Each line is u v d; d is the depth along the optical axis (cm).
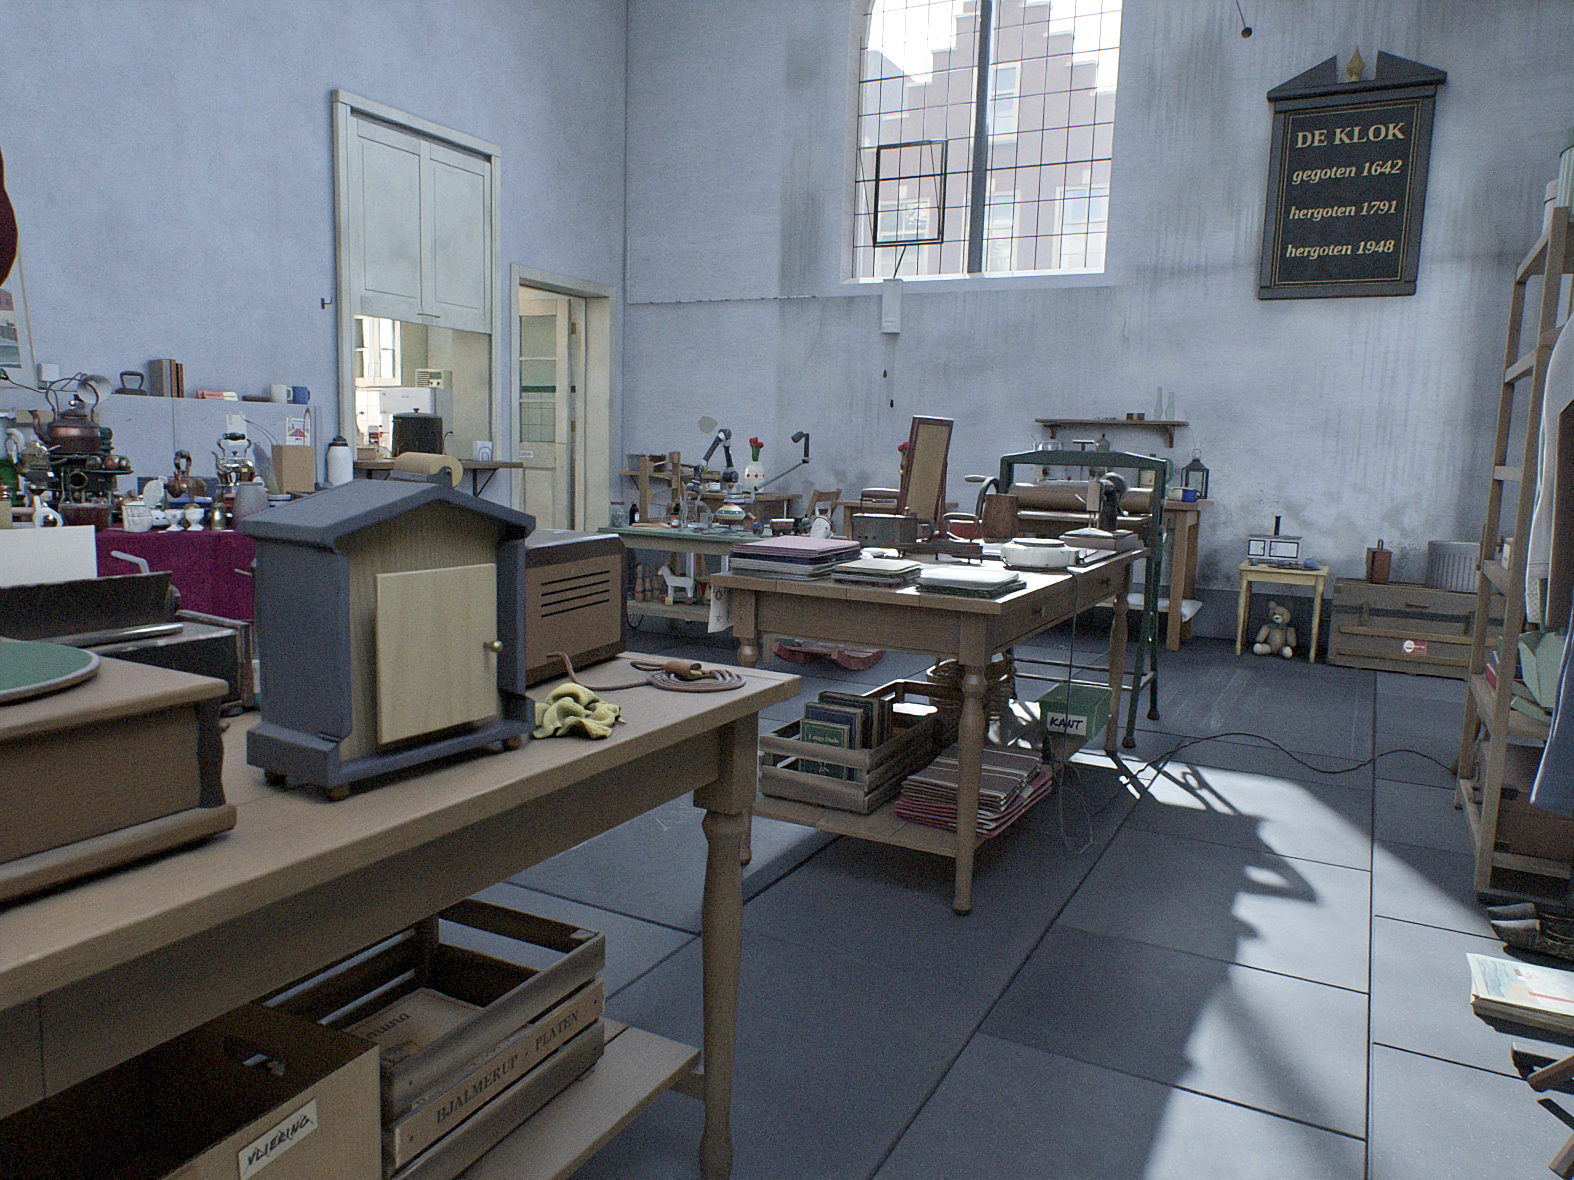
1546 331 264.3
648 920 253.2
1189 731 442.7
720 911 155.4
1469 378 598.3
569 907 258.5
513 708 117.0
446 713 106.6
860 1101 185.5
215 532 348.2
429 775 106.6
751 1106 183.2
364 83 621.3
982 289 718.0
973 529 416.2
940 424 374.3
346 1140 116.4
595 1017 157.3
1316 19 614.7
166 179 526.9
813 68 757.2
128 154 510.3
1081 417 696.8
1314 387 633.7
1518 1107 189.6
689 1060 162.2
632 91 826.6
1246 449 653.9
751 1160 169.4
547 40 748.3
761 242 789.2
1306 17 616.8
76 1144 129.1
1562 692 200.7
